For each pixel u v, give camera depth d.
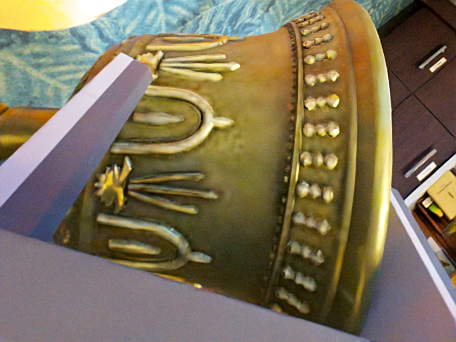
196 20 1.440
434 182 1.865
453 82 2.111
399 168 1.938
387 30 2.424
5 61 1.092
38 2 0.325
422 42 2.271
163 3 1.297
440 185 1.853
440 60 2.188
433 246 2.082
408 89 2.153
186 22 1.416
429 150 1.955
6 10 0.313
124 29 1.269
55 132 0.053
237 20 1.579
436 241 2.102
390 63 2.241
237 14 1.556
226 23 1.551
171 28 1.390
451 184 1.844
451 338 0.071
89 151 0.053
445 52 2.211
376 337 0.084
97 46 1.247
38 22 0.336
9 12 0.315
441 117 2.027
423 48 2.250
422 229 2.143
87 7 0.355
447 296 0.078
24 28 0.332
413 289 0.083
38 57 1.146
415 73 2.180
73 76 1.266
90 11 0.359
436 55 2.167
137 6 1.242
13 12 0.317
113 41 1.273
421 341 0.075
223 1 1.461
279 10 1.706
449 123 2.004
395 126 2.049
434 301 0.077
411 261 0.087
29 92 1.204
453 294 0.080
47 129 0.052
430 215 2.235
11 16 0.318
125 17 1.241
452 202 1.806
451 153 1.928
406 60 2.231
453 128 1.987
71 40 1.176
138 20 1.280
